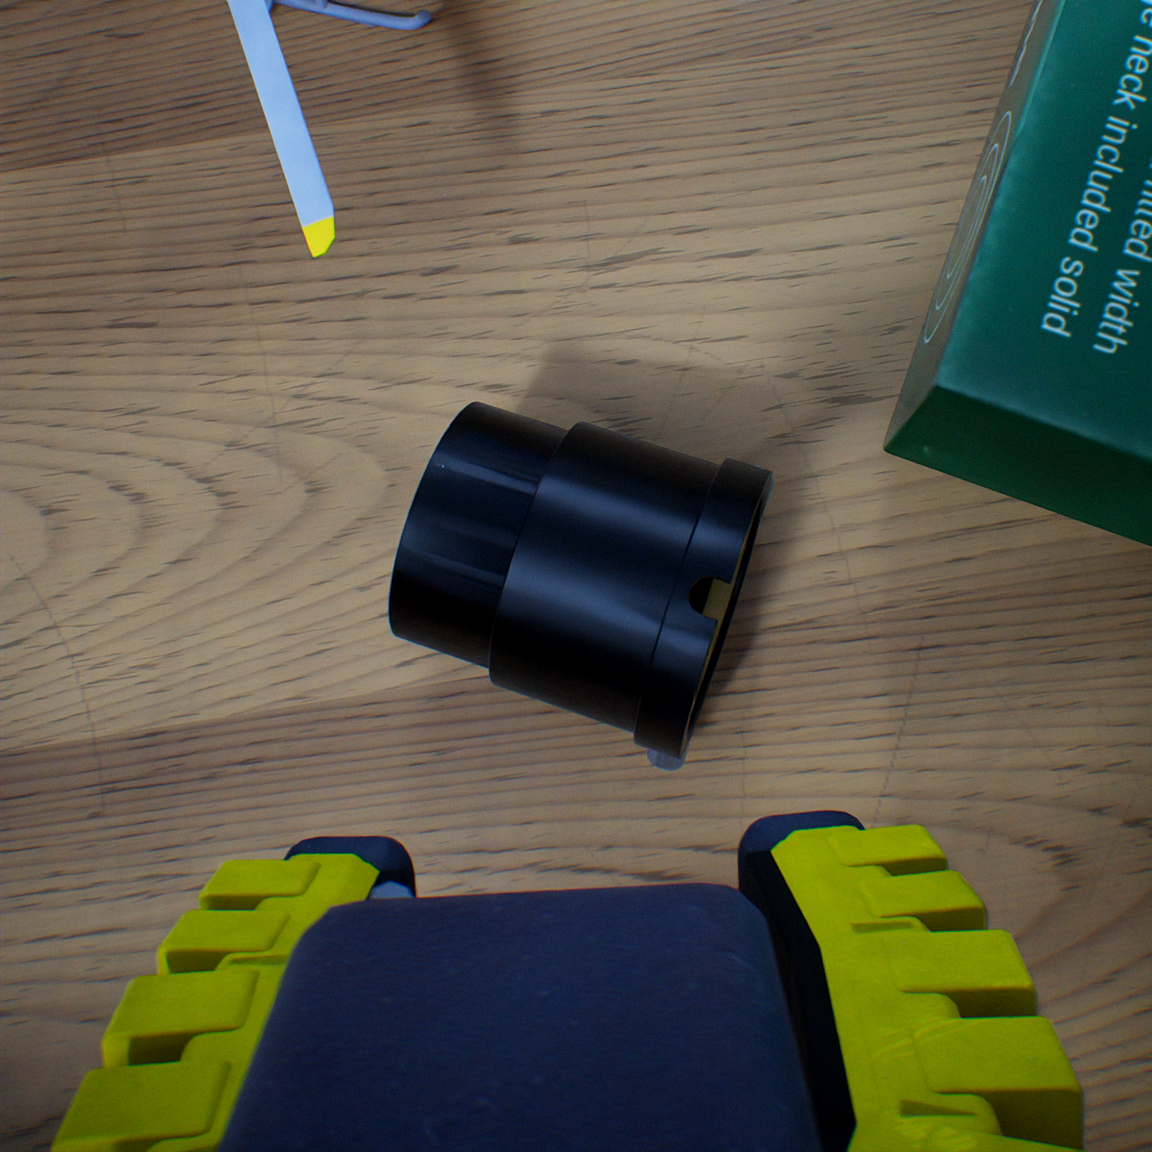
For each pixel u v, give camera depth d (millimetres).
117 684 334
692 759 328
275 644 335
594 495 286
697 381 345
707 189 355
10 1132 316
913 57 361
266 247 354
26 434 346
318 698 333
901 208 353
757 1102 56
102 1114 114
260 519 341
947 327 284
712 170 356
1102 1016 316
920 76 359
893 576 335
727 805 326
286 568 339
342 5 363
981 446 301
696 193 355
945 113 357
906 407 311
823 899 145
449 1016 63
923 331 333
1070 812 324
